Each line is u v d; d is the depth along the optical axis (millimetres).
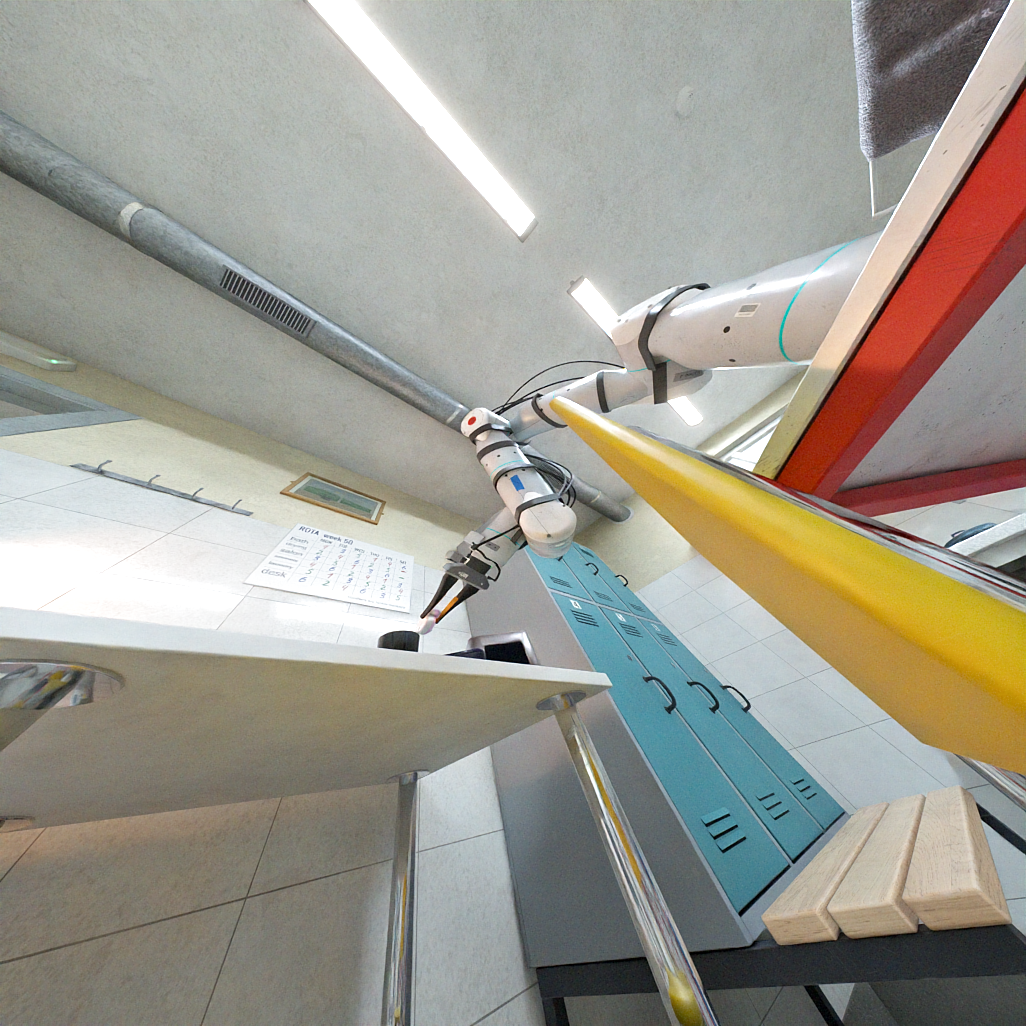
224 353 1379
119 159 991
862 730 1043
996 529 783
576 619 905
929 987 750
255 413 1568
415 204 1191
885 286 127
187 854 416
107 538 723
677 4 1009
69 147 959
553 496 491
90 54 868
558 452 2111
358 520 1425
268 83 954
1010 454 233
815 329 237
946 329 119
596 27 1007
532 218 1235
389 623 978
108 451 955
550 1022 442
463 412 1576
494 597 1173
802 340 251
